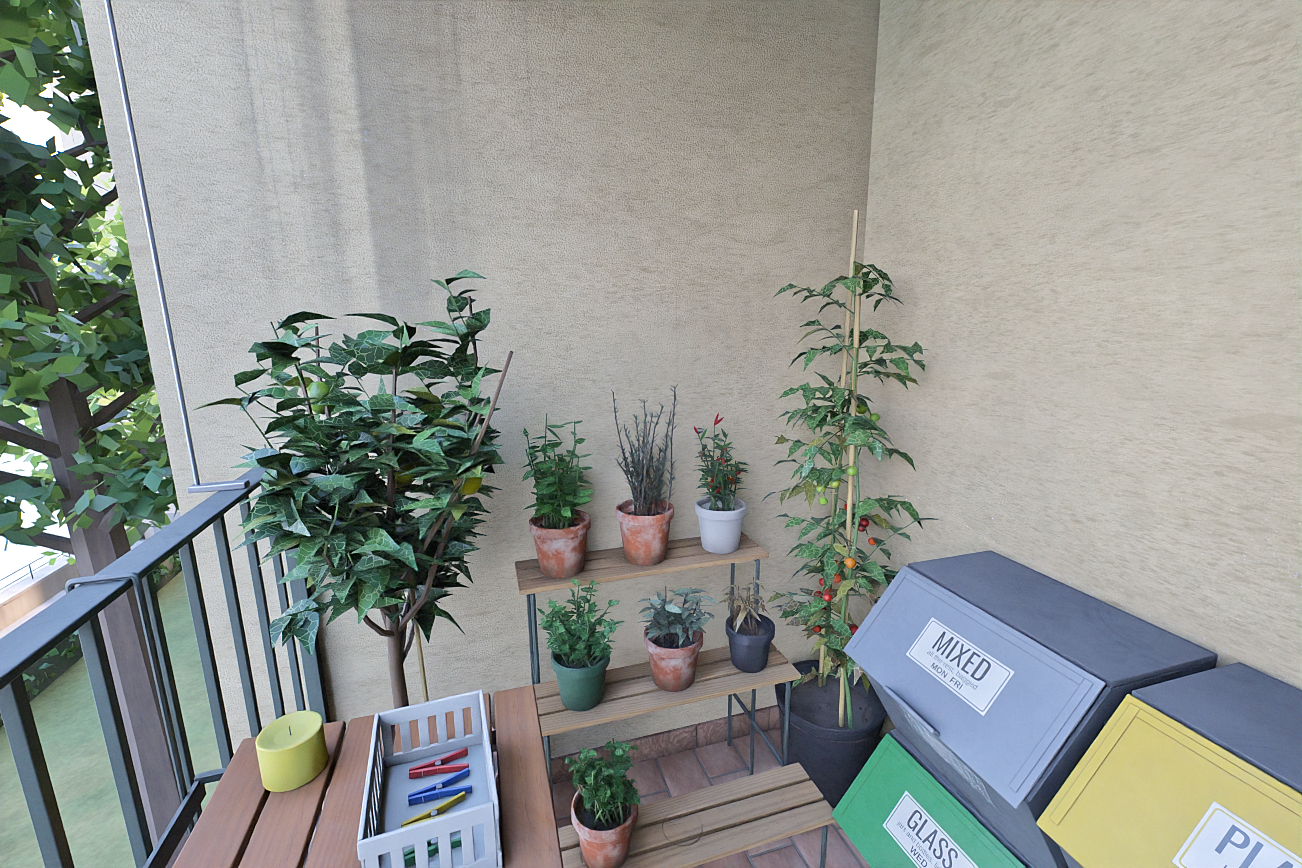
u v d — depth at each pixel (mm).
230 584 930
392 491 1007
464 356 1094
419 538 1025
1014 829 902
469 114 1211
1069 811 733
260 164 1120
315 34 1106
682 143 1357
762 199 1445
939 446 1354
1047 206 1061
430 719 803
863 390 1607
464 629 1433
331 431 969
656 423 1332
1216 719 703
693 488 1548
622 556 1438
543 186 1284
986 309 1203
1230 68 796
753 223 1450
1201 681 775
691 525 1569
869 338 1448
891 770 1177
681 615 1280
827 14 1401
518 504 1411
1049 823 742
